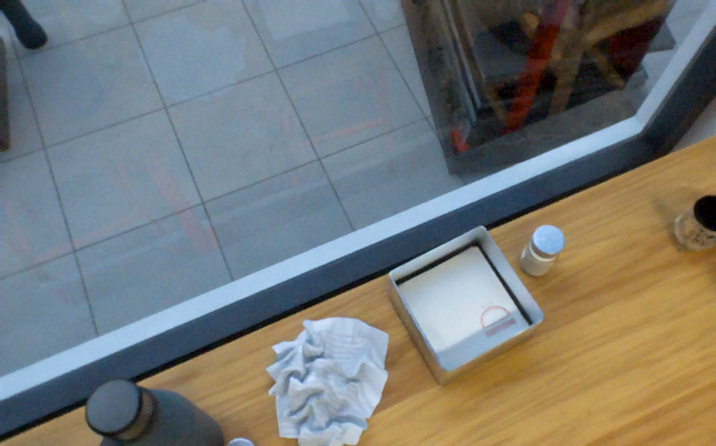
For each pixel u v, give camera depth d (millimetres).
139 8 2401
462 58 1989
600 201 893
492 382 785
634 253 859
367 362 764
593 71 1912
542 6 1870
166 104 2219
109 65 2288
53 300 1915
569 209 887
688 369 794
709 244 831
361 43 2341
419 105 2226
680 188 902
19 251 1982
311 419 750
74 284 1937
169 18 2382
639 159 1377
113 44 2328
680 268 851
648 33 1778
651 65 2301
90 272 1953
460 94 2034
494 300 797
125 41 2334
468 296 799
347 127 2185
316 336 783
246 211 2044
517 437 758
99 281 1941
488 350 726
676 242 867
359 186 2086
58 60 2295
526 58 1790
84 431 759
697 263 854
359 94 2244
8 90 2237
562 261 854
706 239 819
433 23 2163
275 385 752
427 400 775
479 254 823
